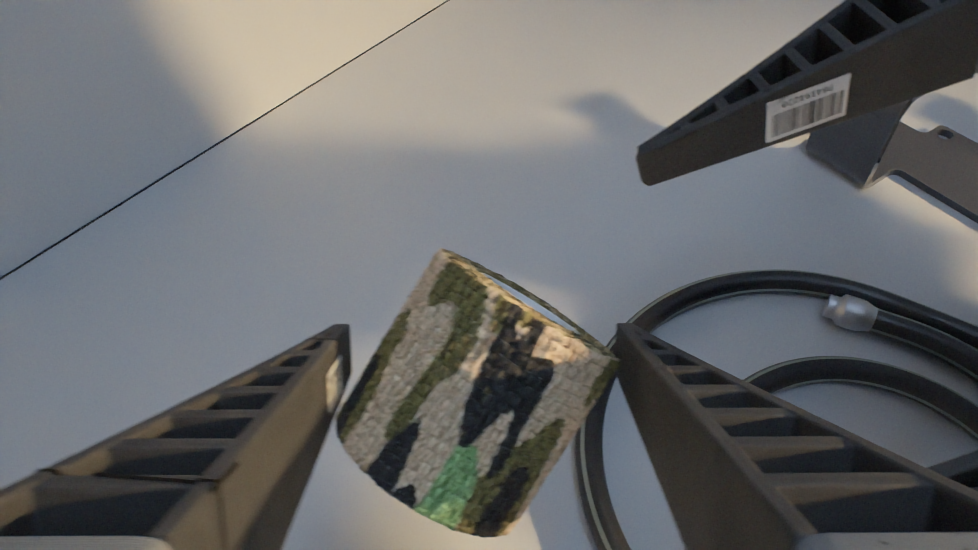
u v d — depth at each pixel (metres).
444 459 0.143
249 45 0.546
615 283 0.443
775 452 0.096
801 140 0.518
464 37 0.645
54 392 0.420
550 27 0.645
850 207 0.470
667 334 0.415
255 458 0.099
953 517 0.082
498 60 0.616
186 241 0.496
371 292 0.453
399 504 0.359
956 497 0.082
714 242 0.459
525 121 0.557
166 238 0.500
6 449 0.397
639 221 0.476
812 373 0.376
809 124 0.195
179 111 0.528
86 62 0.459
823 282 0.414
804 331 0.409
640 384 0.143
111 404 0.411
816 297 0.424
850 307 0.395
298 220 0.502
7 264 0.485
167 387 0.416
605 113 0.556
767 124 0.192
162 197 0.529
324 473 0.373
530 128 0.551
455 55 0.626
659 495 0.352
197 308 0.455
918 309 0.395
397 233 0.486
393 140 0.554
